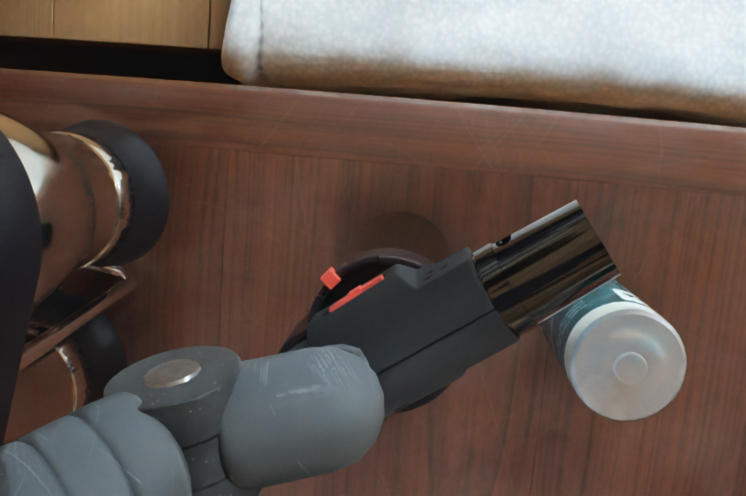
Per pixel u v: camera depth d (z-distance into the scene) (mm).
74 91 262
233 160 261
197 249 267
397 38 279
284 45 281
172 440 93
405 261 161
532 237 133
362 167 257
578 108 350
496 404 266
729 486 263
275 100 257
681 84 272
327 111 255
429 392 147
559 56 276
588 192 251
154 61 583
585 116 252
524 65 277
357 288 154
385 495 276
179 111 259
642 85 276
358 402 101
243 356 272
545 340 261
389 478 274
